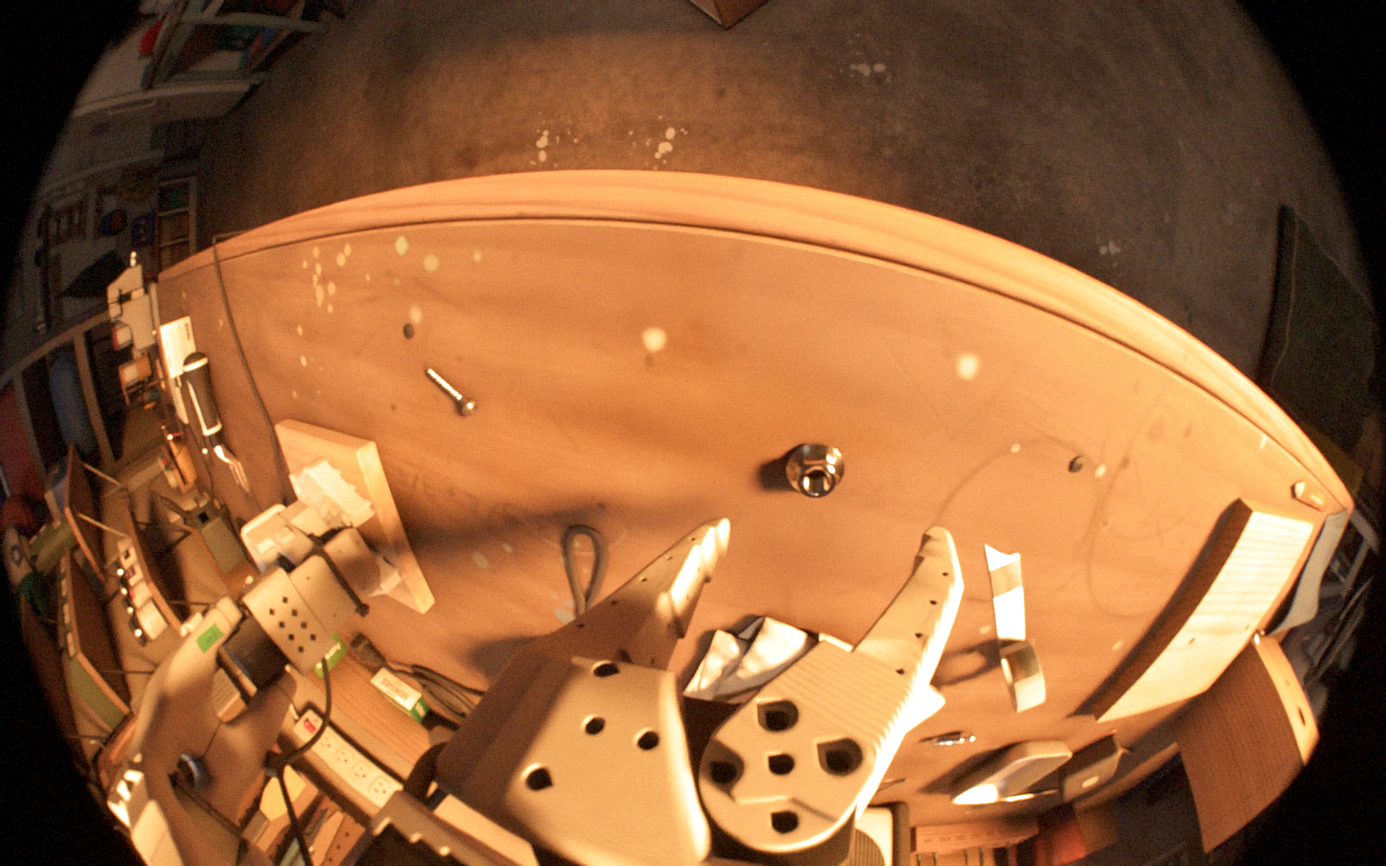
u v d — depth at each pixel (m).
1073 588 0.136
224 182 1.263
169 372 0.237
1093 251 0.688
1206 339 0.604
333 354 0.187
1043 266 0.096
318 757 0.318
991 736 0.192
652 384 0.147
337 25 0.778
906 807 0.246
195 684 0.060
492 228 0.136
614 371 0.148
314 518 0.203
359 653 0.352
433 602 0.256
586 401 0.156
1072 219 0.679
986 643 0.160
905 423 0.130
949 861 0.275
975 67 0.597
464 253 0.142
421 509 0.216
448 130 0.957
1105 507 0.118
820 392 0.133
